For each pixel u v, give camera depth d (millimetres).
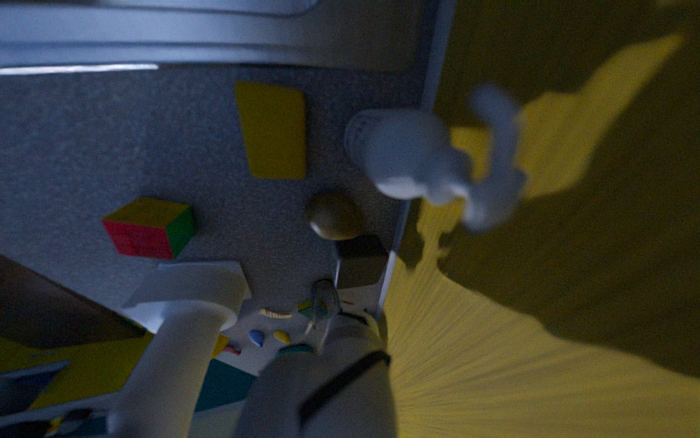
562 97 89
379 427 92
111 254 218
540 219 110
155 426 141
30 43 100
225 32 126
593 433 91
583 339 94
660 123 60
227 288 266
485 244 157
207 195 208
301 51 146
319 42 146
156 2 185
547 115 97
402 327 394
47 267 202
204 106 154
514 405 141
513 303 136
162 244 177
